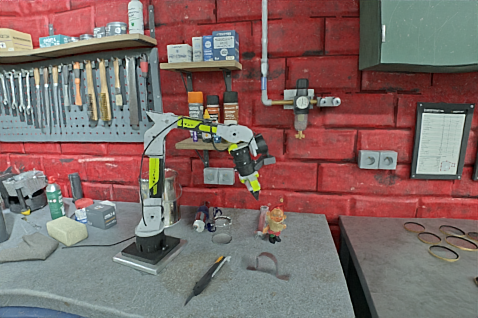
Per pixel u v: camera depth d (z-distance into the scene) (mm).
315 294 701
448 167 1032
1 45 1157
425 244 891
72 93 1271
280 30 1058
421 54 747
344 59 1038
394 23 743
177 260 867
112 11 1167
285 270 805
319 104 1018
